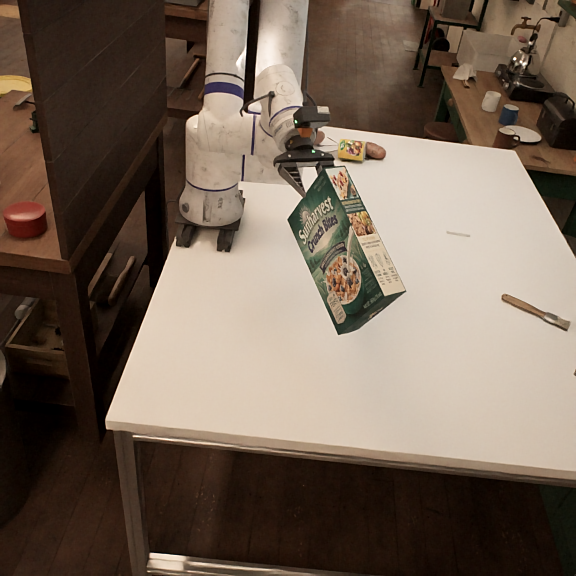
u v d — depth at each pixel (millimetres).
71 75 1455
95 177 1718
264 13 1541
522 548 2044
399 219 2000
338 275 1217
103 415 2155
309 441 1237
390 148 2448
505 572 1969
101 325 2382
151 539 1918
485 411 1360
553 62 3733
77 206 1608
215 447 1277
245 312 1535
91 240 1756
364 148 2267
